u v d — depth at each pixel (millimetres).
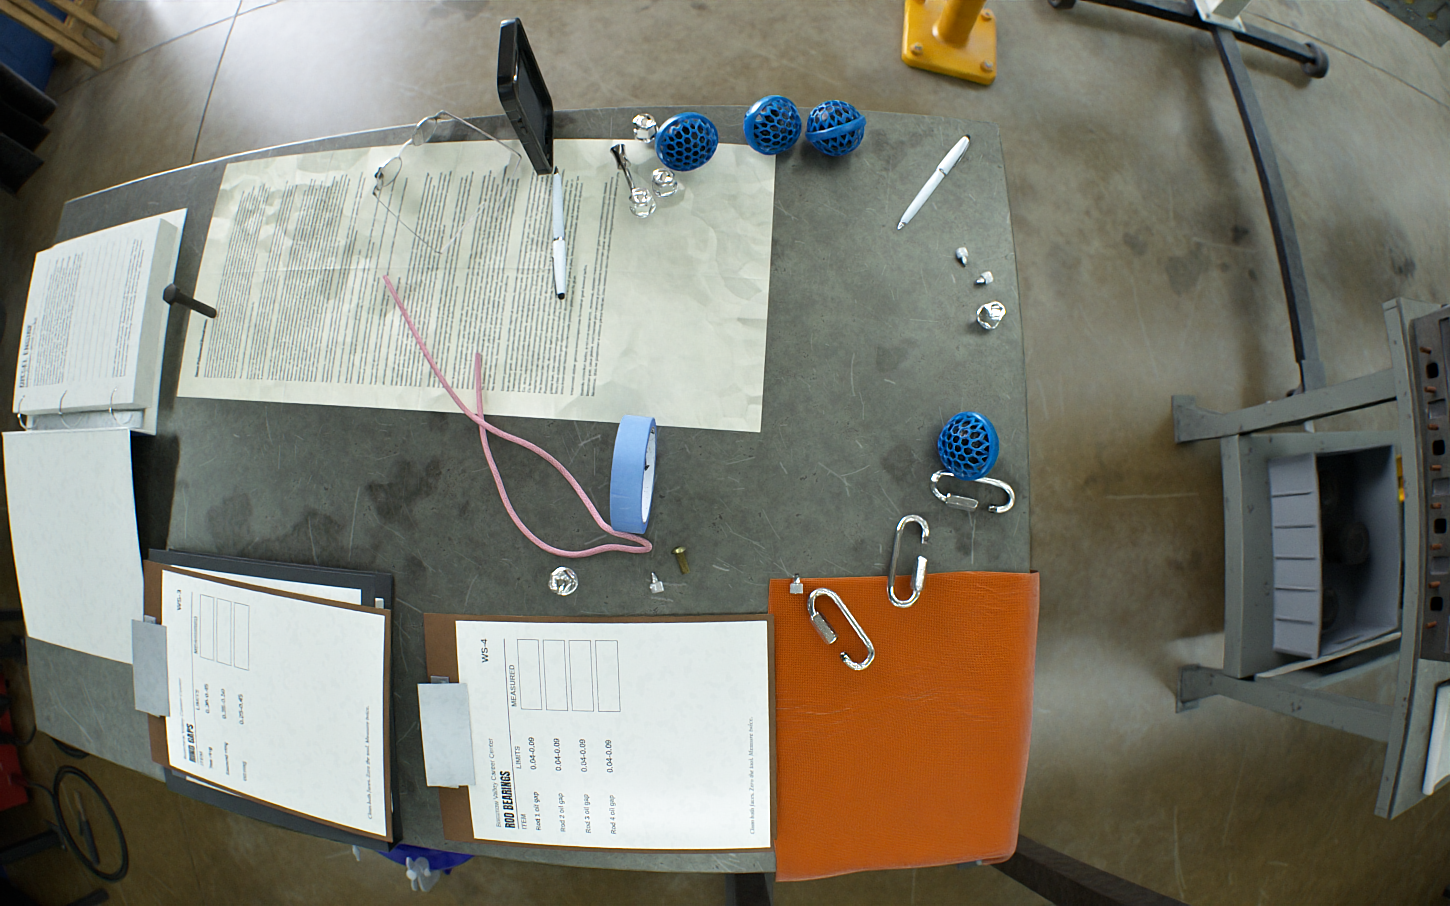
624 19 1633
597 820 641
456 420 685
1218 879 1401
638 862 641
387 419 685
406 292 698
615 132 713
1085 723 1458
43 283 667
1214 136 1604
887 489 676
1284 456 1275
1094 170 1588
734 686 654
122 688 655
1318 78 1597
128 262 666
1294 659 1229
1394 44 1678
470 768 645
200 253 707
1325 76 1641
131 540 644
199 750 607
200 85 1644
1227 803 1425
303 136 1613
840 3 1636
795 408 684
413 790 648
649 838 639
